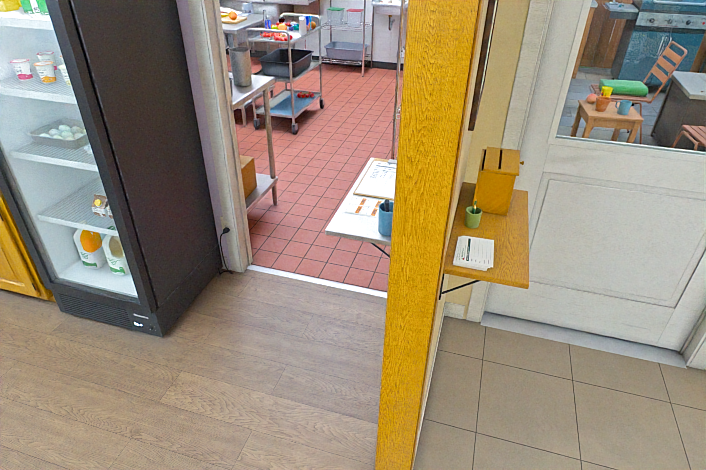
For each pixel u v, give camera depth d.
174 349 2.336
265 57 4.552
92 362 2.264
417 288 1.227
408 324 1.303
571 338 2.417
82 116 1.718
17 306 2.577
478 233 1.517
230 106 2.381
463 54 0.893
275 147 4.344
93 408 2.056
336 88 5.813
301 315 2.542
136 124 1.927
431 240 1.136
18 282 2.446
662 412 2.069
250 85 2.863
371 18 6.262
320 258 2.961
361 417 2.033
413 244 1.157
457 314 2.522
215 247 2.709
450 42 0.889
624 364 2.287
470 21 0.860
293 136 4.561
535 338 2.422
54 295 2.438
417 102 0.967
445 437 1.959
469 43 0.880
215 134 2.359
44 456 1.874
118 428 1.978
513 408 2.078
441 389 2.157
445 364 2.276
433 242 1.137
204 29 2.080
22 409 2.048
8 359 2.274
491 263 1.367
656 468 1.859
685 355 2.304
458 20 0.865
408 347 1.351
